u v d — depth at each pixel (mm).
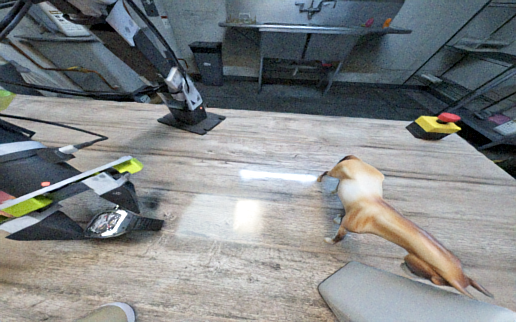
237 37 2056
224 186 304
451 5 1622
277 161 354
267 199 286
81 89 1484
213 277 204
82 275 203
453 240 243
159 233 241
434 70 2217
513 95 1568
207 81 2388
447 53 2015
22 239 148
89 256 218
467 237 247
